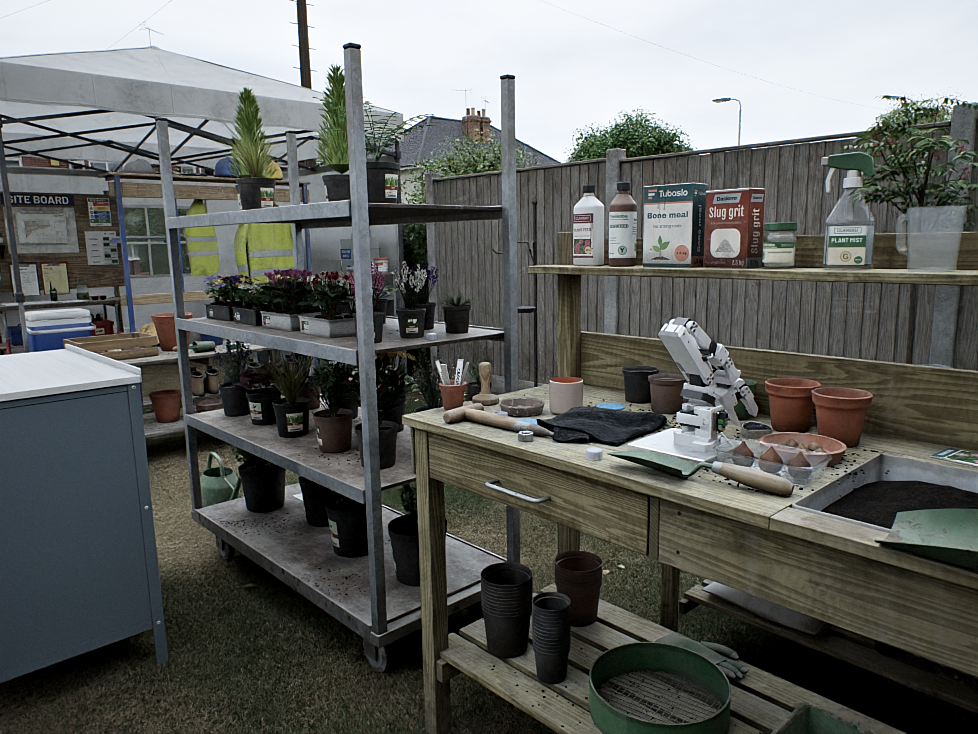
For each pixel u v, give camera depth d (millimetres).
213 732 1883
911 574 958
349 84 1740
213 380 5517
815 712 1448
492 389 6097
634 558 2888
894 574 974
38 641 1958
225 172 5384
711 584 2186
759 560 1118
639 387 1798
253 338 2302
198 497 2931
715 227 1598
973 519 928
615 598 2550
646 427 1543
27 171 6975
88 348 4021
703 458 1296
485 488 1579
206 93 5112
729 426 1577
